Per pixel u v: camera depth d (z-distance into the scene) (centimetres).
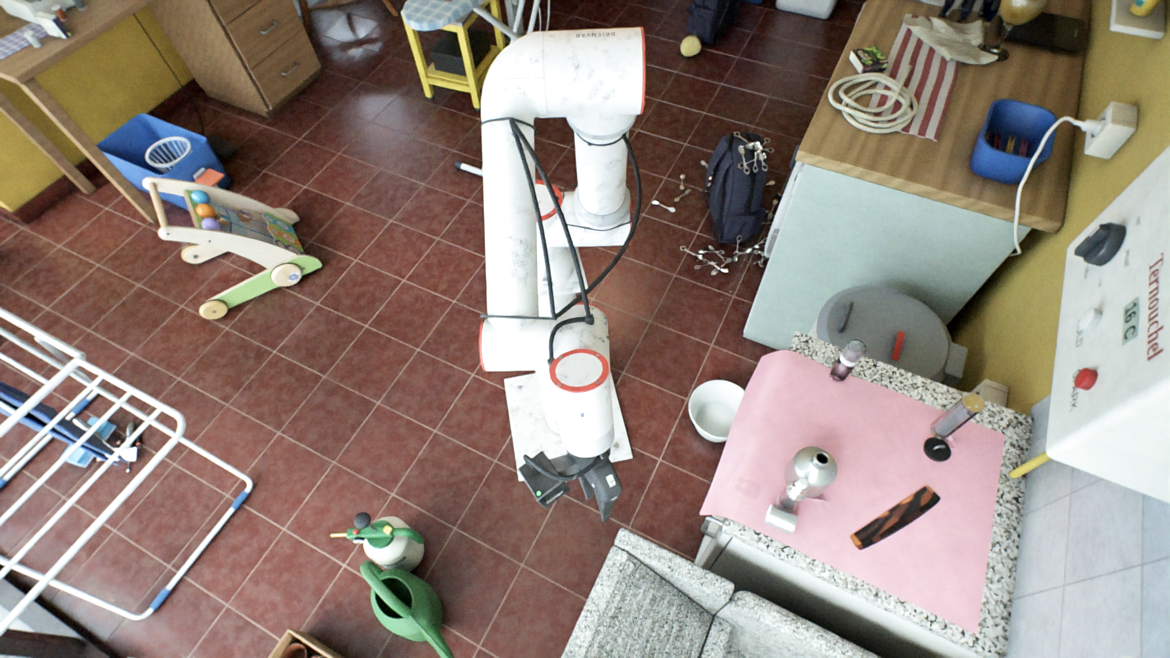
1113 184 123.8
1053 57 172.0
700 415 213.5
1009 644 94.6
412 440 213.2
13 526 202.4
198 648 180.1
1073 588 85.3
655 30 343.2
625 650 103.6
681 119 300.6
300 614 183.9
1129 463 57.9
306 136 304.9
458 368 228.5
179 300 251.3
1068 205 141.3
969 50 171.6
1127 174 119.9
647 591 108.6
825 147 156.1
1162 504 75.5
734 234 247.5
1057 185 145.6
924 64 172.4
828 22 340.3
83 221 278.3
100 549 197.1
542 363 86.6
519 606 182.5
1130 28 130.6
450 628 180.2
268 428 218.0
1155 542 74.2
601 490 87.0
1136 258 60.8
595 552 190.1
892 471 110.5
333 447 212.9
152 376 231.8
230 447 214.6
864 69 169.4
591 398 76.8
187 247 253.8
